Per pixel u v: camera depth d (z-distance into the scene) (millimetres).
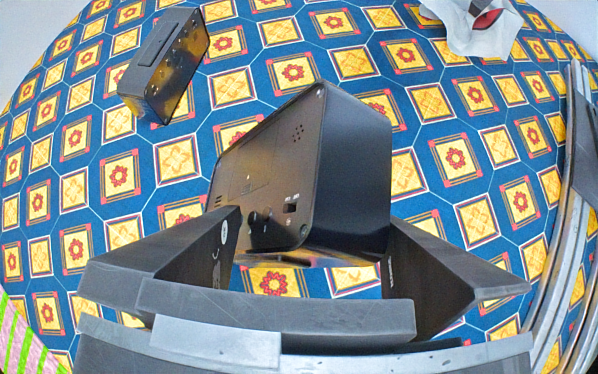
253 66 375
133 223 314
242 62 378
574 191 278
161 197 323
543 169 327
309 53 381
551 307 232
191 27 327
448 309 68
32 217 315
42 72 400
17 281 284
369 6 413
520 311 271
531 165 329
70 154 343
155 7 427
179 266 74
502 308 274
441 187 322
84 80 383
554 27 431
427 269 87
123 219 315
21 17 321
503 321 269
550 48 405
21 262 294
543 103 361
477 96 361
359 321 50
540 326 229
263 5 414
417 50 384
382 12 409
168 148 342
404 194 321
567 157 322
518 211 310
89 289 55
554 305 232
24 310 271
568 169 310
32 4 328
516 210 311
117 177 331
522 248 295
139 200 322
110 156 340
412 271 99
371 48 384
